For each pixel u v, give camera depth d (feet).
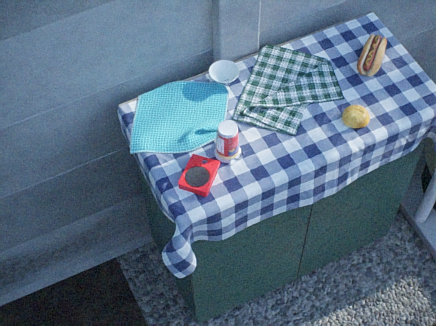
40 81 5.930
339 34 6.808
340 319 8.332
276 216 6.583
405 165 7.100
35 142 6.519
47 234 7.860
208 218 5.765
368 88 6.430
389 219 8.176
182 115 6.248
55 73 5.941
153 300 8.478
